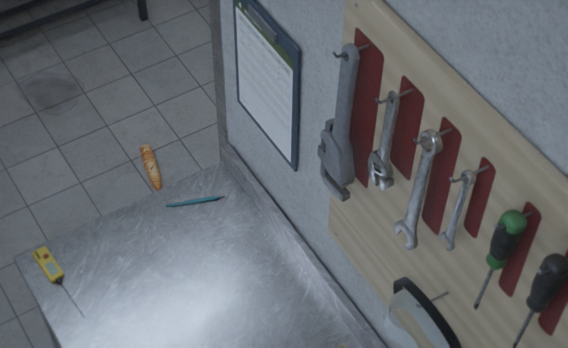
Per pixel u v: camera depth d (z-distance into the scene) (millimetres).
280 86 1857
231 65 2086
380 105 1504
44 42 3895
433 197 1480
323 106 1751
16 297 3151
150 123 3625
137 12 4009
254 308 2088
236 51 1988
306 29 1676
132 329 2056
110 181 3451
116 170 3483
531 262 1316
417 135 1440
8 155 3526
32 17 3989
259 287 2121
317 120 1802
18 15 3992
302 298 2104
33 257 2171
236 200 2271
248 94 2033
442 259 1545
